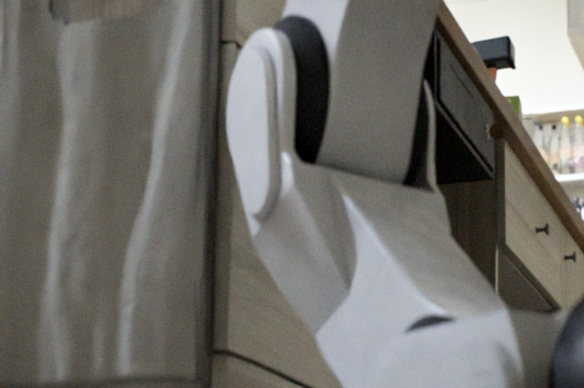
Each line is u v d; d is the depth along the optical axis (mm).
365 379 1138
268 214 1295
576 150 8404
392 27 1328
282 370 1557
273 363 1533
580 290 3490
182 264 1413
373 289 1213
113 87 1482
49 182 1497
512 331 991
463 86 2351
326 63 1313
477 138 2429
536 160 2894
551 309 3226
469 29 8993
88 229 1461
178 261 1415
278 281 1305
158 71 1472
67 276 1462
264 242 1309
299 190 1265
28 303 1479
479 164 2474
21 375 1470
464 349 1020
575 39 4379
